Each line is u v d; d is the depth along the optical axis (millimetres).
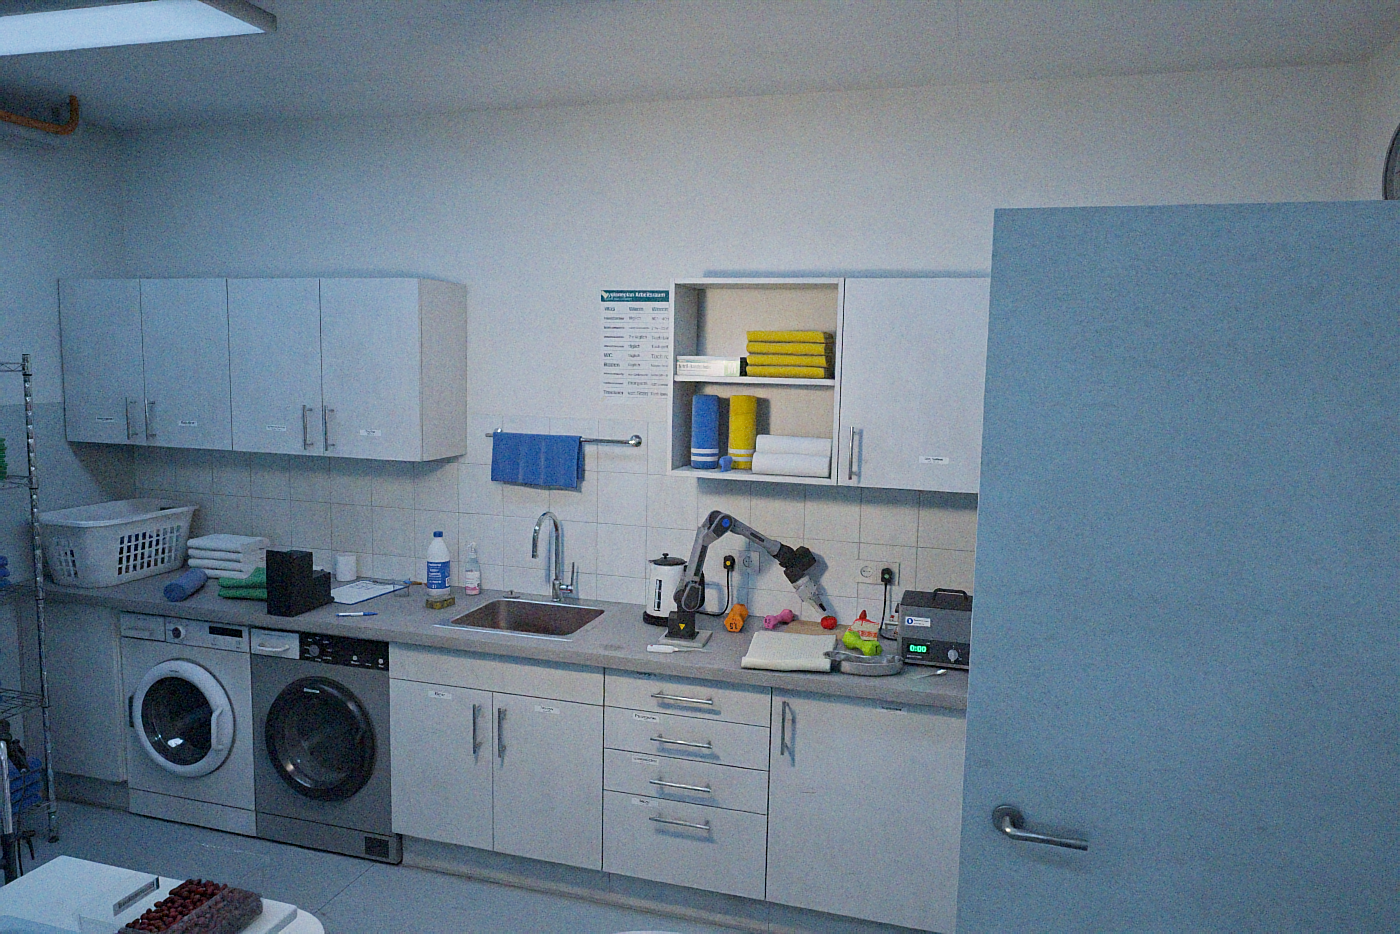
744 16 2544
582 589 3692
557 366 3628
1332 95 2837
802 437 3183
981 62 2892
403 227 3754
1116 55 2798
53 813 3523
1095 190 3044
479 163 3635
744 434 3269
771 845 2961
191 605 3474
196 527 4188
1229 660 1549
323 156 3823
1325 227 1450
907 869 2847
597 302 3557
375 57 2974
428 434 3500
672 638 3149
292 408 3589
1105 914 1644
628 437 3575
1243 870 1575
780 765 2927
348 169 3797
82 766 3741
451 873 3381
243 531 4118
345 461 3937
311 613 3404
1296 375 1481
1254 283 1485
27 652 3763
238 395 3653
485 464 3757
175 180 4036
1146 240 1521
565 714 3118
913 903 2852
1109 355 1554
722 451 3445
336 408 3535
